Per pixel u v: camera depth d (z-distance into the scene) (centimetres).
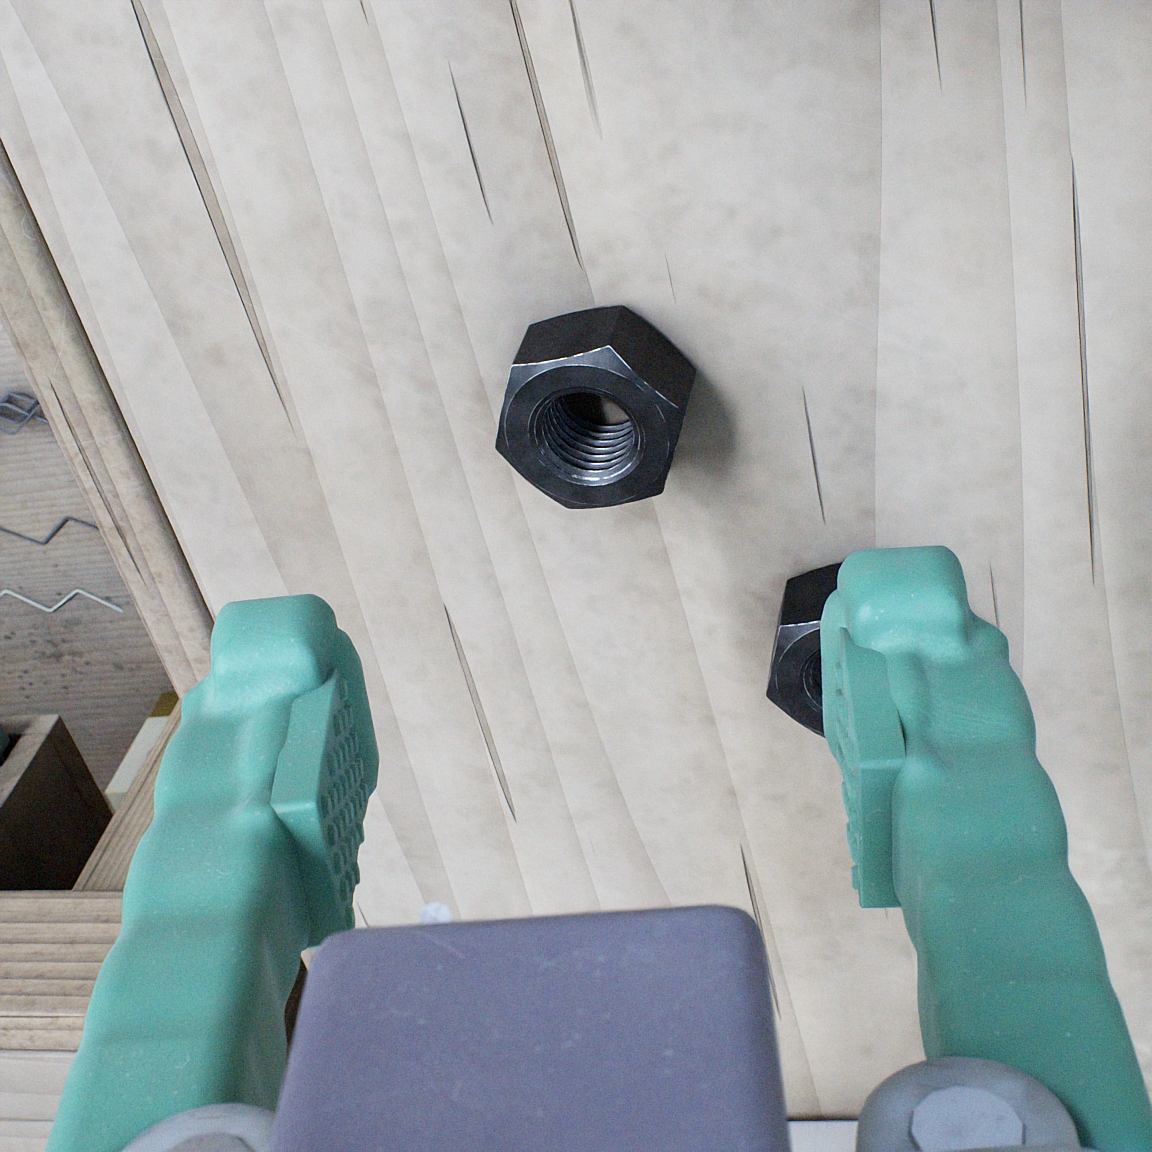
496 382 31.8
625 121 28.1
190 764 20.1
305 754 19.8
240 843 18.6
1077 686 33.7
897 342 29.7
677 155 28.3
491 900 41.1
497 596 35.0
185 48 28.7
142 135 29.9
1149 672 33.2
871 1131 13.9
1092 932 16.2
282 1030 17.8
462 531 34.1
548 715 36.9
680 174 28.5
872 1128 13.9
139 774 67.3
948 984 15.8
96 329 32.7
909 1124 13.9
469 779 38.6
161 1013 16.4
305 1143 10.1
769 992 11.1
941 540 32.1
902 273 28.9
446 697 37.1
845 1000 41.0
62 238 31.5
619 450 30.7
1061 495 31.0
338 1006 11.1
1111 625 32.6
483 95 28.3
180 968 16.9
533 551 34.1
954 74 26.6
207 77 29.0
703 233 29.1
